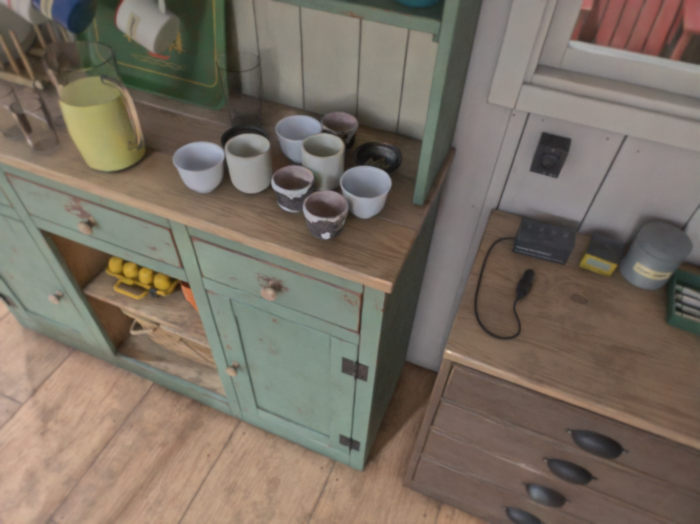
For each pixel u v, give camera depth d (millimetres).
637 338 900
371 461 1474
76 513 1348
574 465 991
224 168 977
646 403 813
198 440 1496
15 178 1044
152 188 927
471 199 1139
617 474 960
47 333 1692
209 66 1096
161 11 903
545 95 902
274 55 1064
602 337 898
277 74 1094
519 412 943
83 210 1028
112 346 1564
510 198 1097
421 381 1660
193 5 1037
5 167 1029
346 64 1014
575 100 888
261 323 1069
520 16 829
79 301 1381
